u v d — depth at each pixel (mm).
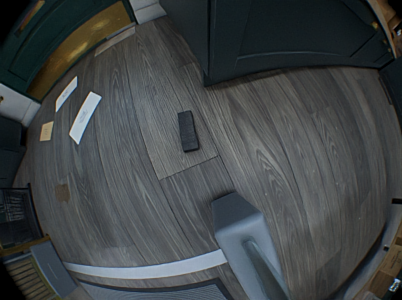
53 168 358
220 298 296
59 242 301
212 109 390
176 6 216
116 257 320
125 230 338
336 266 298
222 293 301
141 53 427
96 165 365
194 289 303
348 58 296
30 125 394
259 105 394
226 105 393
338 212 344
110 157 369
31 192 323
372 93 448
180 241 339
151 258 327
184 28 269
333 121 394
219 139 379
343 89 423
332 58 299
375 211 330
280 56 267
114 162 367
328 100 407
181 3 178
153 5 380
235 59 246
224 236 158
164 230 343
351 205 346
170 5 252
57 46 229
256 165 370
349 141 384
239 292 306
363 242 304
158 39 439
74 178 356
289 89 406
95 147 373
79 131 379
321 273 300
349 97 418
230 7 113
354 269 271
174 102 393
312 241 332
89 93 405
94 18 264
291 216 348
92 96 400
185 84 403
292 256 326
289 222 346
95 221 337
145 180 362
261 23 158
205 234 343
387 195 337
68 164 363
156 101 394
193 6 148
